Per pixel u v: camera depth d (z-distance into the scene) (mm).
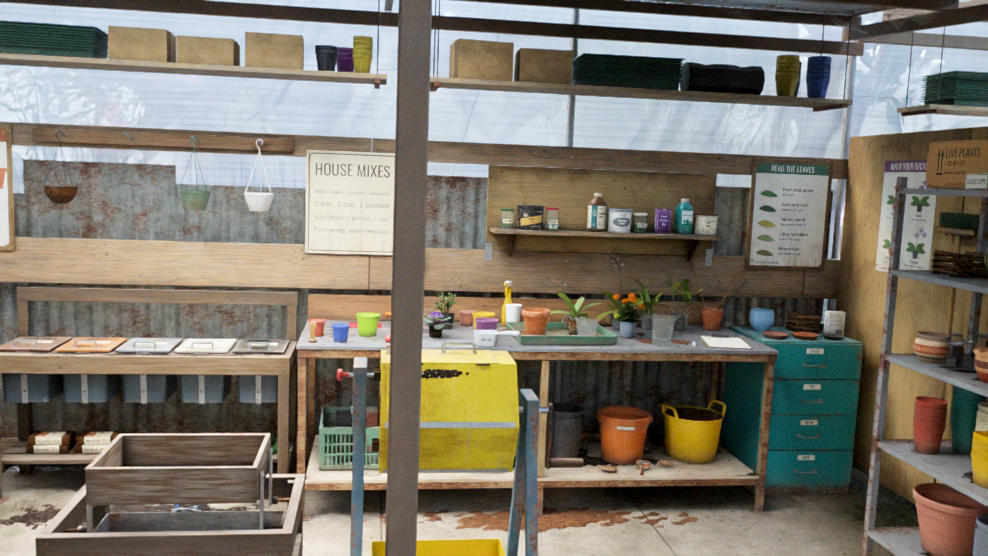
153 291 4605
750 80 4618
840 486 4789
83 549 2411
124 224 4678
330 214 4703
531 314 4416
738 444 4924
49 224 4623
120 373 4209
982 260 3593
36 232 4623
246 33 4192
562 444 4446
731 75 4599
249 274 4699
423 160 1323
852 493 4805
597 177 4894
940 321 4223
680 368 5210
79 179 4618
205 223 4743
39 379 4241
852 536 4204
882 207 4721
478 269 4867
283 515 2888
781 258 5093
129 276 4615
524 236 4879
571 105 4871
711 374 5093
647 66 4478
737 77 4602
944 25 4071
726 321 5229
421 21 1298
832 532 4244
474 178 4902
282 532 2488
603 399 5172
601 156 4883
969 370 3548
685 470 4477
